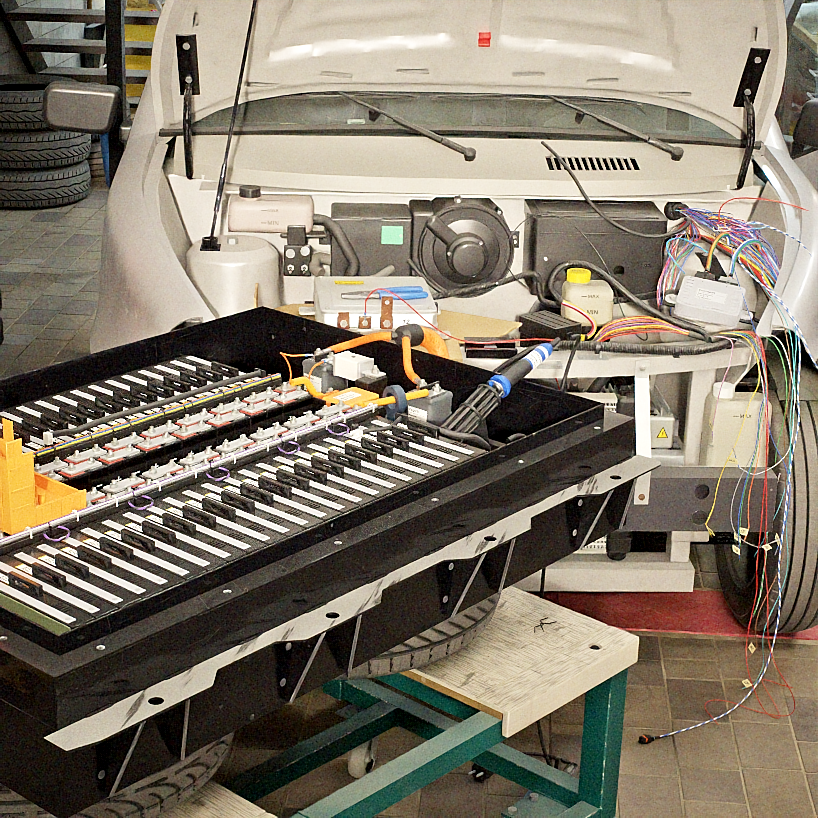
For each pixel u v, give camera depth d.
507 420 2.811
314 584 2.160
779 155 3.925
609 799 2.881
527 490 2.496
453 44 3.718
